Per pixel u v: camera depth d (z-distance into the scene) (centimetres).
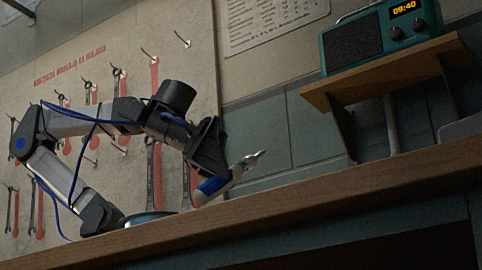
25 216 236.2
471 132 81.6
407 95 153.6
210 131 125.6
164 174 196.3
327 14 172.3
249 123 181.8
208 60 194.3
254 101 182.2
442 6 152.5
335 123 155.3
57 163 140.5
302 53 175.2
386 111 153.9
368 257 103.6
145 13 219.4
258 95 181.8
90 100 226.0
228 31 193.5
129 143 208.9
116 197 207.6
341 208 81.7
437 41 135.5
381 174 76.4
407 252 100.8
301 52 175.4
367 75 146.7
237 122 184.6
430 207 76.2
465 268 110.2
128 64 217.0
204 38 197.2
